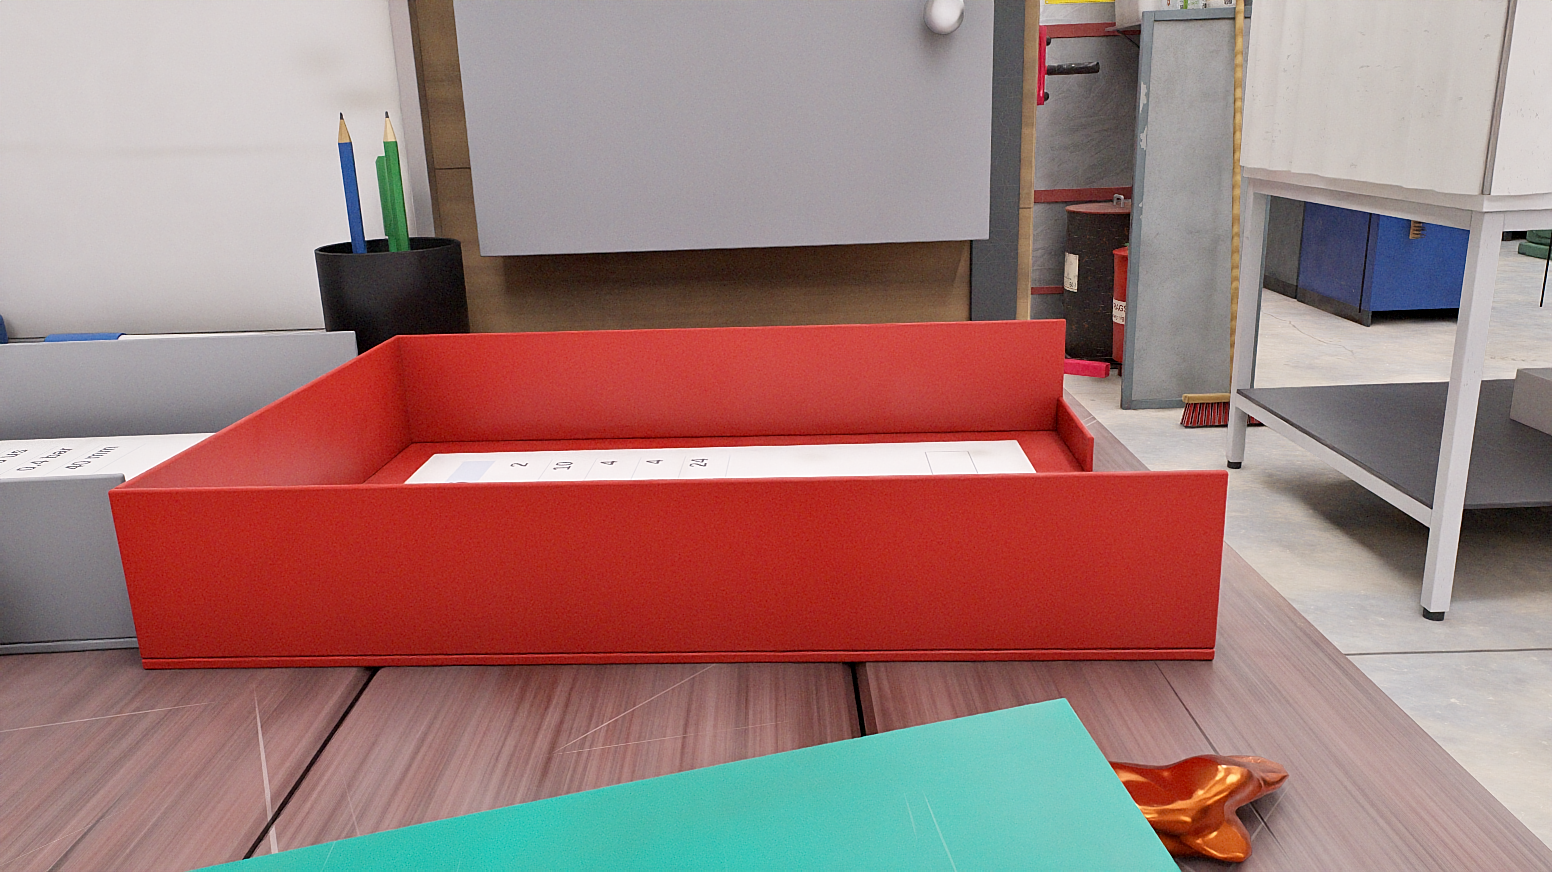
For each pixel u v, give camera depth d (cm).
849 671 37.5
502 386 61.8
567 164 68.0
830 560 36.6
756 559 36.7
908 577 36.6
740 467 56.6
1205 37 362.6
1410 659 219.0
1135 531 35.9
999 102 73.0
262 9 70.6
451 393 62.0
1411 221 492.5
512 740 33.7
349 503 36.9
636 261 76.0
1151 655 37.0
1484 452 261.7
